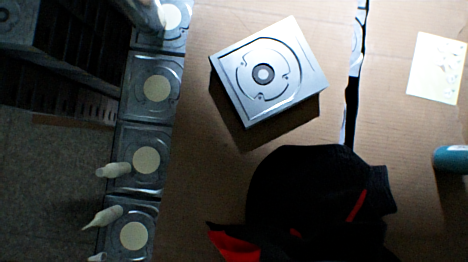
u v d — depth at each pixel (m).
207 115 0.349
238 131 0.347
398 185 0.343
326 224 0.256
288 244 0.278
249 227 0.308
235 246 0.244
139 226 0.353
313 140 0.346
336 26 0.355
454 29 0.355
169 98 0.361
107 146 1.331
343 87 0.349
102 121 0.941
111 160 0.357
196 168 0.345
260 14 0.356
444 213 0.341
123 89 0.362
